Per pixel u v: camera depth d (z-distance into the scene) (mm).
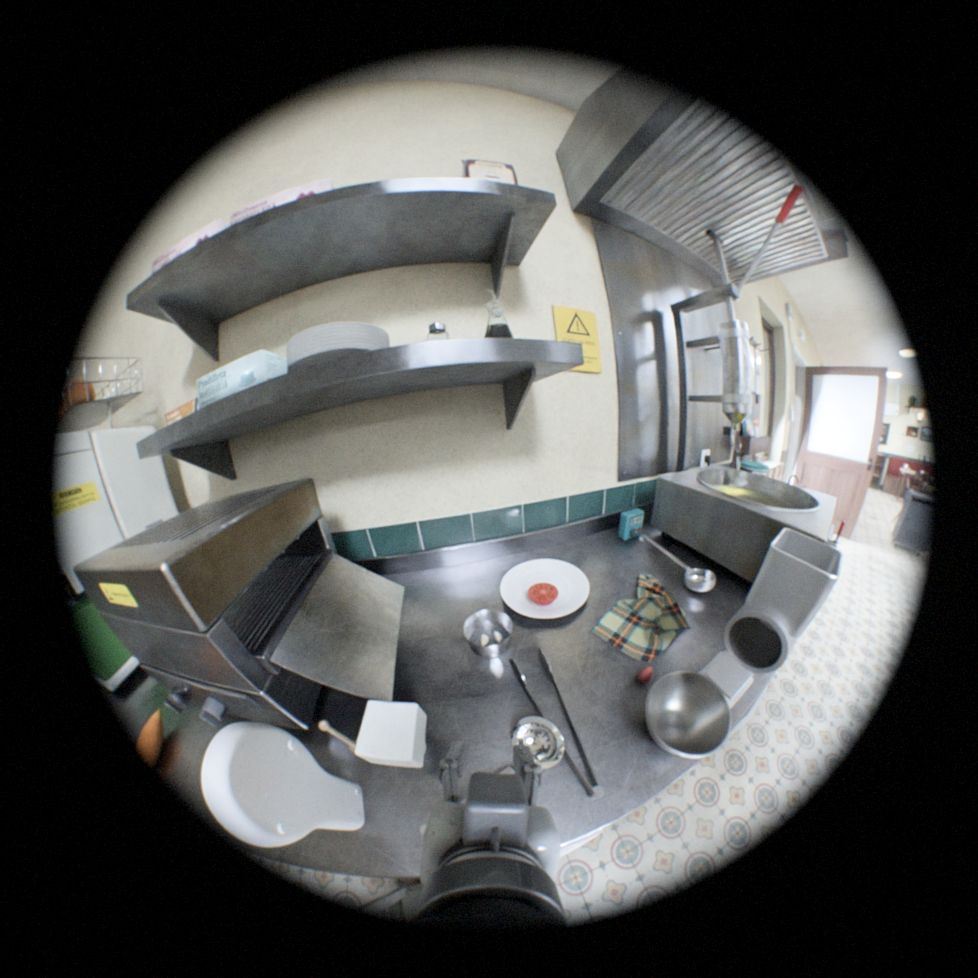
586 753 168
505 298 488
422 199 207
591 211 398
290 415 391
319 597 292
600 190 306
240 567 168
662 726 169
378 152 224
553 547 689
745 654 144
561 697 242
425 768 162
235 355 341
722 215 230
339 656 229
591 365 583
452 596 519
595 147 201
